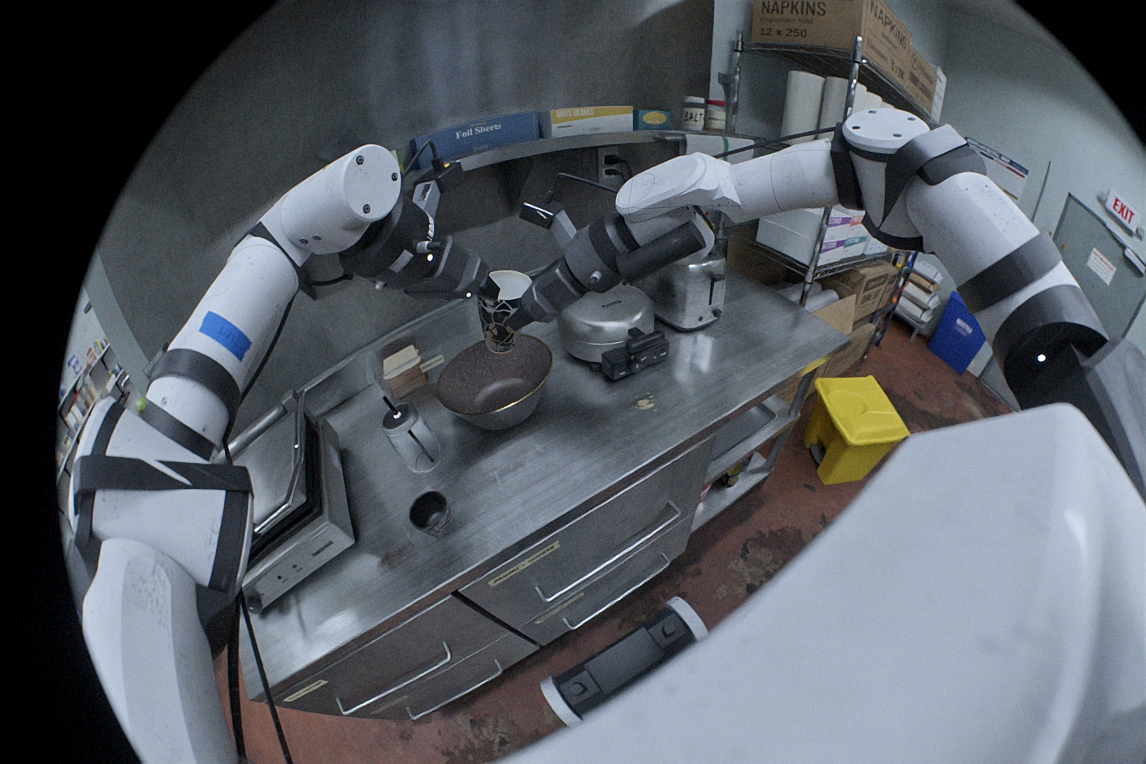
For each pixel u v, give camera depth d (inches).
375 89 12.58
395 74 12.56
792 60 26.75
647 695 2.19
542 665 47.49
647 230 13.62
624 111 23.51
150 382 2.28
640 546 37.59
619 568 38.36
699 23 20.45
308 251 7.34
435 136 16.63
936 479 2.78
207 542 3.27
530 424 28.37
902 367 93.28
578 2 14.25
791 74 23.84
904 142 5.83
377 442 27.13
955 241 6.11
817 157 8.92
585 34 18.04
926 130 5.39
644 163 34.74
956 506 2.32
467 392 28.02
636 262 14.14
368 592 19.28
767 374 32.57
